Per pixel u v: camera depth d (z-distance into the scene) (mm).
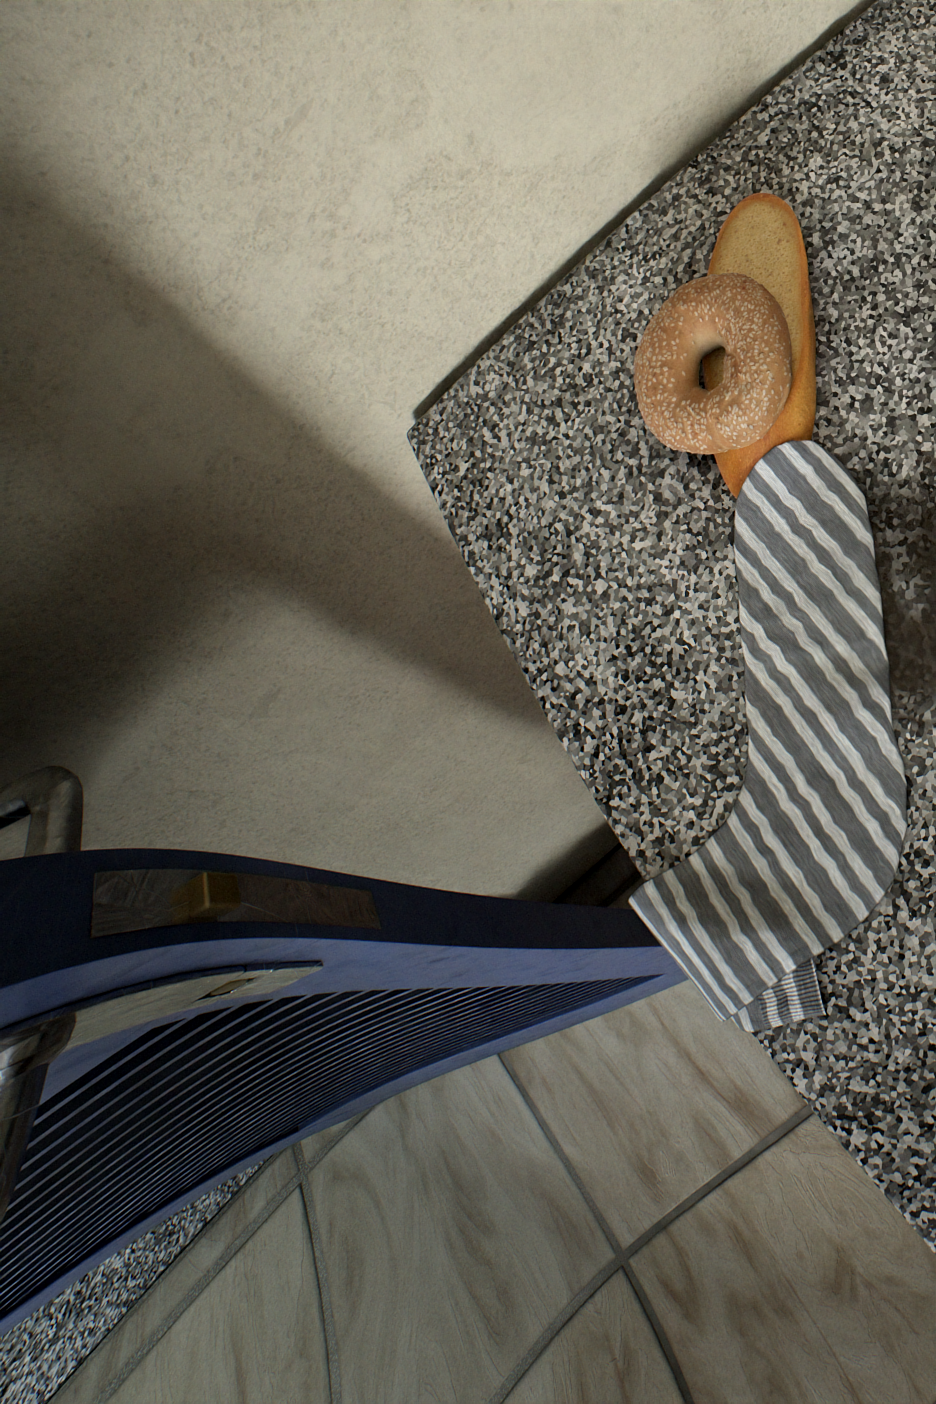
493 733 859
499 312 589
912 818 444
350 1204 1032
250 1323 994
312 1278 1003
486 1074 1105
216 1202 1050
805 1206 1008
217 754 576
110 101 324
